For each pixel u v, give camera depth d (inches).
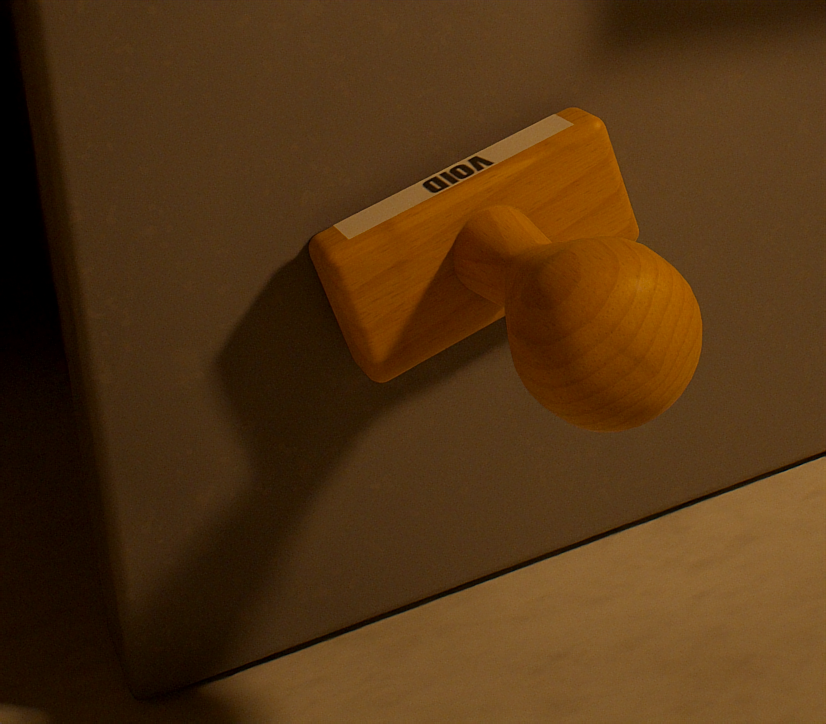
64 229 9.97
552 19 11.51
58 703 11.04
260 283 10.69
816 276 13.34
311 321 10.94
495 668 11.16
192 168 10.29
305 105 10.62
